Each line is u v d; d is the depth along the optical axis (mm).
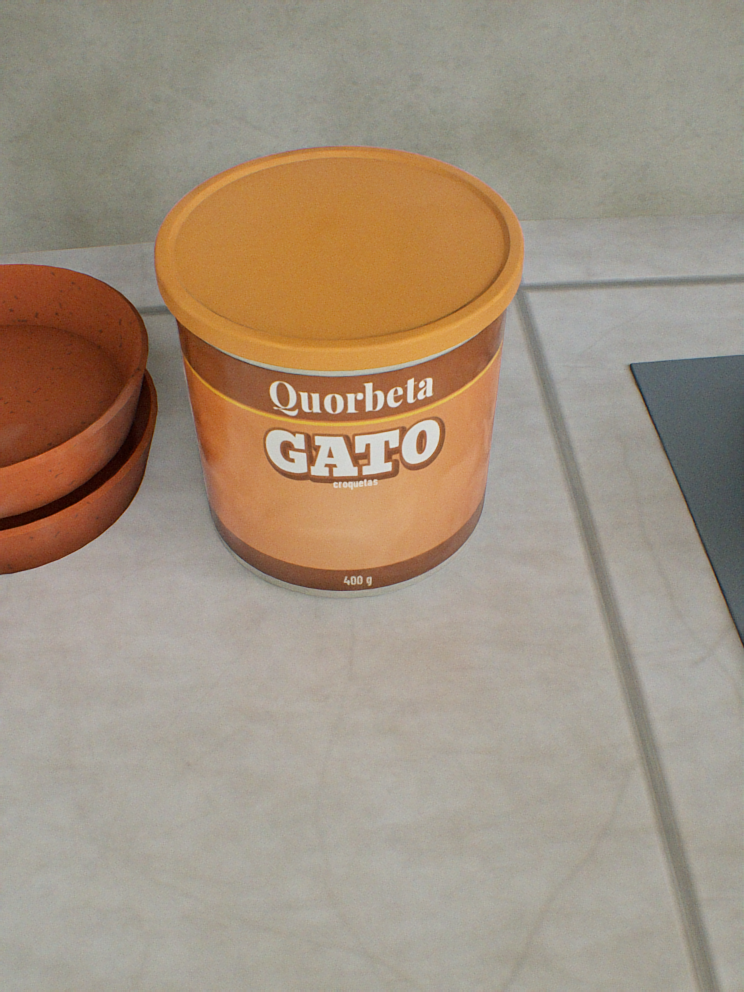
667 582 512
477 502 514
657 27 620
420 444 455
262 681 479
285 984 394
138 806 440
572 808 439
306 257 449
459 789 446
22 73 606
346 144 653
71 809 439
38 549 506
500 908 413
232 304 430
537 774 450
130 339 534
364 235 458
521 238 454
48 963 397
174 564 521
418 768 452
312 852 428
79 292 558
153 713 469
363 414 436
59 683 478
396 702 472
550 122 654
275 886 419
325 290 435
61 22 589
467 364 444
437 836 432
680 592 509
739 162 680
